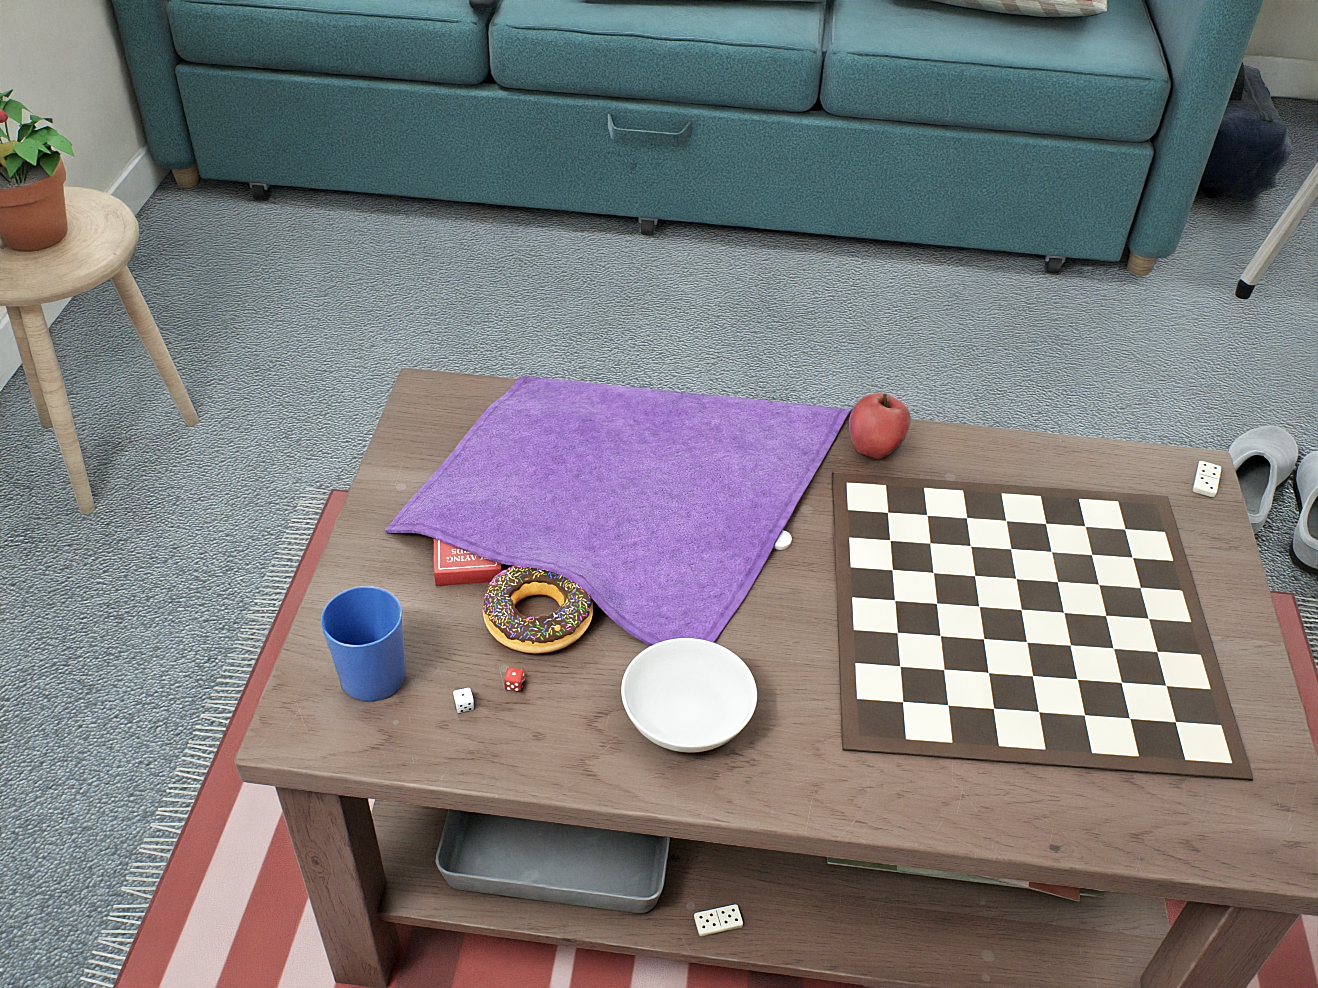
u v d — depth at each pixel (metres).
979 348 2.331
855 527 1.354
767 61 2.273
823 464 1.428
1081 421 2.192
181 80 2.442
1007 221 2.426
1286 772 1.150
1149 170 2.353
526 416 1.454
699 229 2.588
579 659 1.223
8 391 2.177
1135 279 2.503
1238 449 2.060
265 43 2.369
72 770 1.645
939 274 2.497
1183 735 1.173
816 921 1.372
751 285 2.454
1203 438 2.169
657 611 1.263
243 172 2.564
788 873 1.412
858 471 1.421
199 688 1.744
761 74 2.291
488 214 2.608
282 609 1.840
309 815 1.211
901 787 1.130
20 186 1.730
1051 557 1.330
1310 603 1.907
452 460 1.411
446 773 1.128
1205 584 1.313
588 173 2.470
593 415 1.461
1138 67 2.224
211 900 1.516
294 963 1.463
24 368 2.020
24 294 1.713
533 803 1.112
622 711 1.181
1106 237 2.422
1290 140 2.924
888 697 1.196
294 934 1.488
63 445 1.897
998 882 1.406
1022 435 1.471
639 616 1.255
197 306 2.362
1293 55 3.009
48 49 2.217
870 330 2.361
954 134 2.324
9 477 2.027
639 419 1.467
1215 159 2.645
